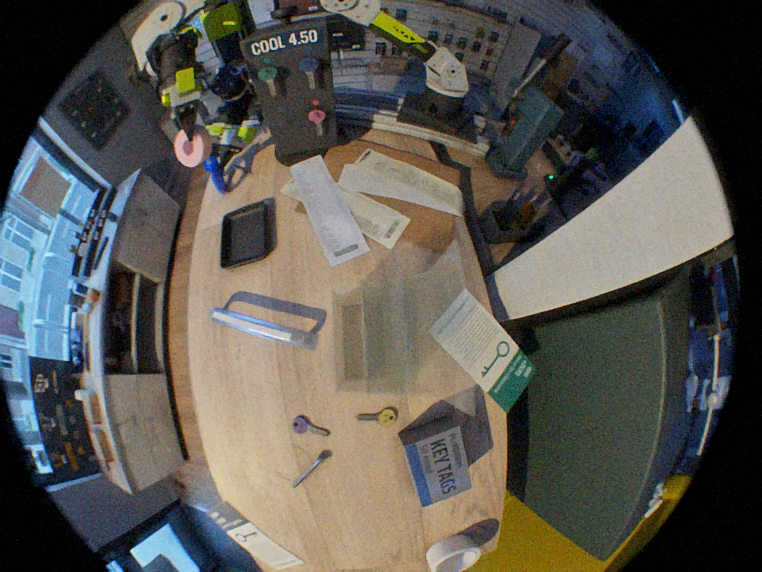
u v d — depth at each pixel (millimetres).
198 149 218
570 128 1356
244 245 347
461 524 238
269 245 350
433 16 728
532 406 369
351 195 368
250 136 302
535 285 278
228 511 231
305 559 210
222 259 329
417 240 352
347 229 353
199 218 365
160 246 1123
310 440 282
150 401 824
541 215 365
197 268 339
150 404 815
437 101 334
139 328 1085
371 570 206
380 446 282
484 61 1148
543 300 264
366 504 255
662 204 52
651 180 56
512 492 374
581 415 225
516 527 431
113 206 719
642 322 126
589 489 142
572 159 450
